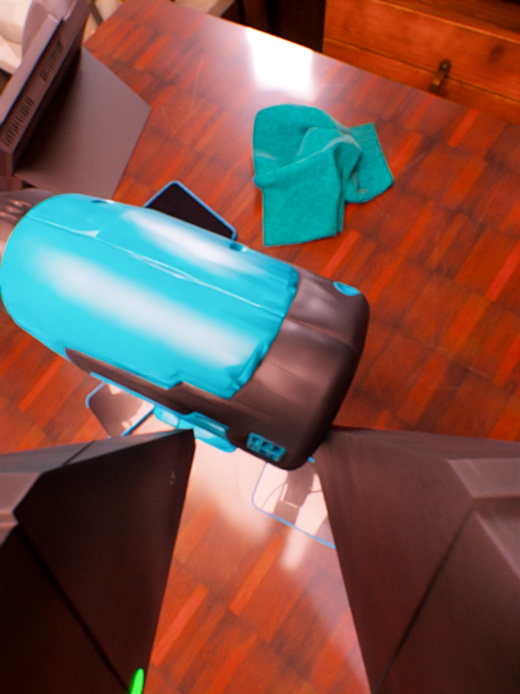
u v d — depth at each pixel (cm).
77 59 43.9
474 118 43.0
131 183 47.9
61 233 9.4
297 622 31.2
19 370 42.3
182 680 31.2
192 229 10.2
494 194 39.8
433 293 37.7
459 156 41.8
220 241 10.0
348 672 29.6
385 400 35.3
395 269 39.0
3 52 88.9
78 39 40.9
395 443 5.3
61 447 6.1
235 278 8.8
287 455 9.0
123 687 5.5
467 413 33.9
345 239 40.9
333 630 30.6
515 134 41.6
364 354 36.9
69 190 43.8
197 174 46.7
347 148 39.6
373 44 62.9
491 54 53.7
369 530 6.2
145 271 8.8
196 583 33.2
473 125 42.7
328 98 47.1
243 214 43.9
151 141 49.5
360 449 6.6
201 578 33.2
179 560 33.9
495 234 38.5
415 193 41.3
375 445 5.8
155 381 9.3
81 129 44.5
